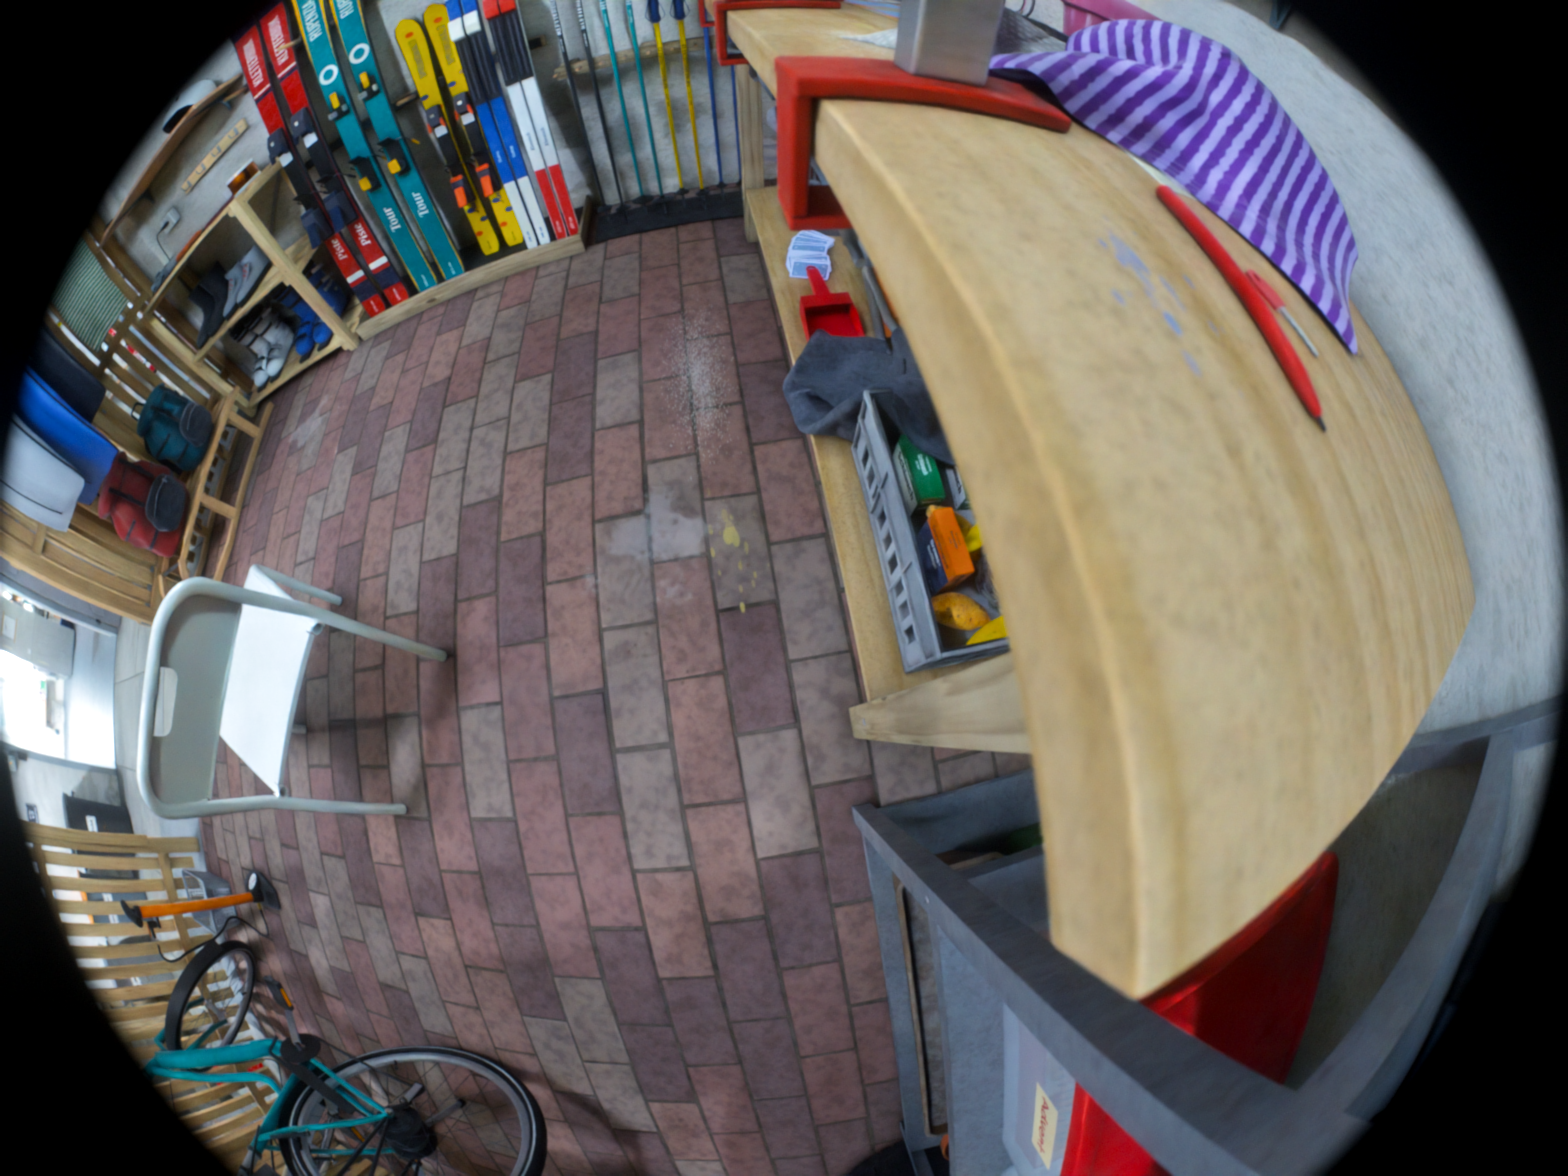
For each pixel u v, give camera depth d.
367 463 1.102
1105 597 0.076
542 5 0.487
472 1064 0.646
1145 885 0.063
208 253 0.543
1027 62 0.127
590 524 1.033
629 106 0.992
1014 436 0.092
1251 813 0.064
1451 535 0.086
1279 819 0.063
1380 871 0.153
